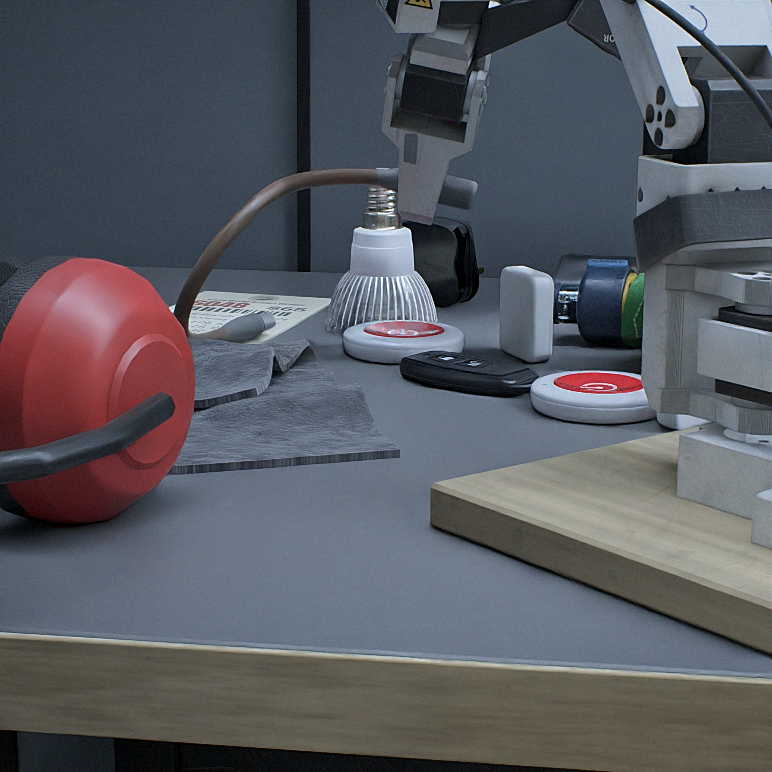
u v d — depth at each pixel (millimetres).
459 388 863
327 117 1162
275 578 611
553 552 615
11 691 565
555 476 670
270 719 555
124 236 1198
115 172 1189
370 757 1186
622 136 1138
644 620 576
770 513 591
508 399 851
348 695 550
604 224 1152
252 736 557
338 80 1156
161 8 1162
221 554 635
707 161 635
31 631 565
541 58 1135
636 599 587
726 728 535
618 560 591
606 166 1144
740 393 631
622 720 539
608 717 540
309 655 549
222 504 691
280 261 1187
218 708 557
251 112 1168
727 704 534
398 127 883
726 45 649
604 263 1028
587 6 846
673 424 794
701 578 565
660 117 641
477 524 644
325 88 1158
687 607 570
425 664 544
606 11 671
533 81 1139
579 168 1146
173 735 561
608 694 538
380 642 557
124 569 619
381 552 638
